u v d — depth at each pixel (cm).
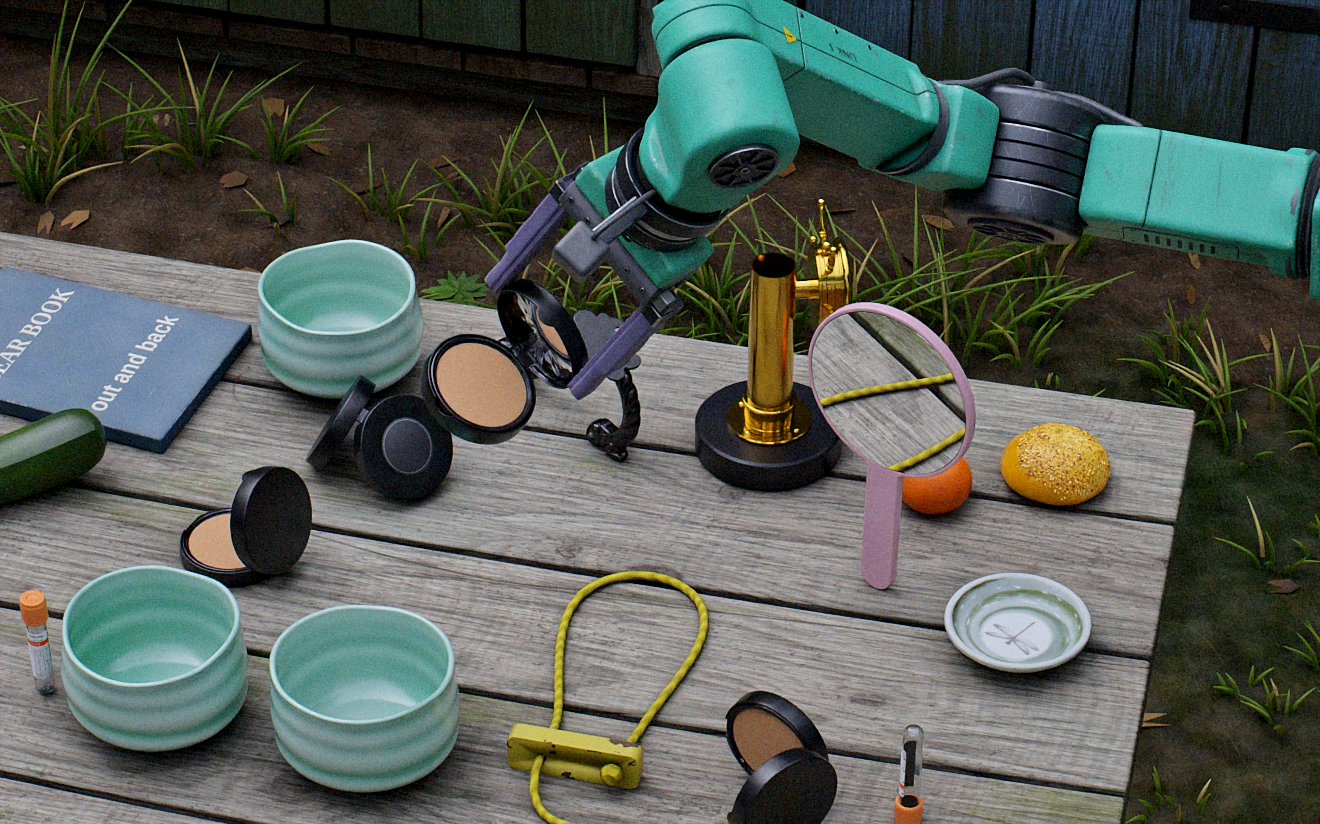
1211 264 385.3
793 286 224.2
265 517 213.4
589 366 195.0
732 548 222.2
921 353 208.0
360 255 237.8
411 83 408.7
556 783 201.3
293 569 217.4
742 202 391.5
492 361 200.2
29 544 217.6
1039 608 216.9
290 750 196.8
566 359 198.5
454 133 401.3
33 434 220.2
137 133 392.6
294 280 237.1
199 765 200.4
